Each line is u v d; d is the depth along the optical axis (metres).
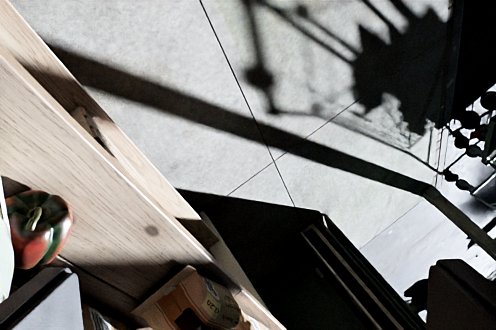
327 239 2.909
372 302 2.409
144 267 0.684
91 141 0.492
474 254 6.559
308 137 2.156
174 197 1.588
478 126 3.272
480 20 2.349
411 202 3.532
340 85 2.027
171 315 0.733
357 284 2.489
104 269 0.633
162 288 0.726
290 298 2.768
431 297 0.100
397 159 2.871
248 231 2.423
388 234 3.740
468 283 0.085
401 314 2.315
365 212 3.148
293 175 2.306
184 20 1.375
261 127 1.911
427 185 3.484
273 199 2.351
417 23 2.045
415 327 2.257
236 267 1.844
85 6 1.183
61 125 0.447
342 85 2.035
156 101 1.515
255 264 2.727
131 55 1.353
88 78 1.324
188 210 1.683
